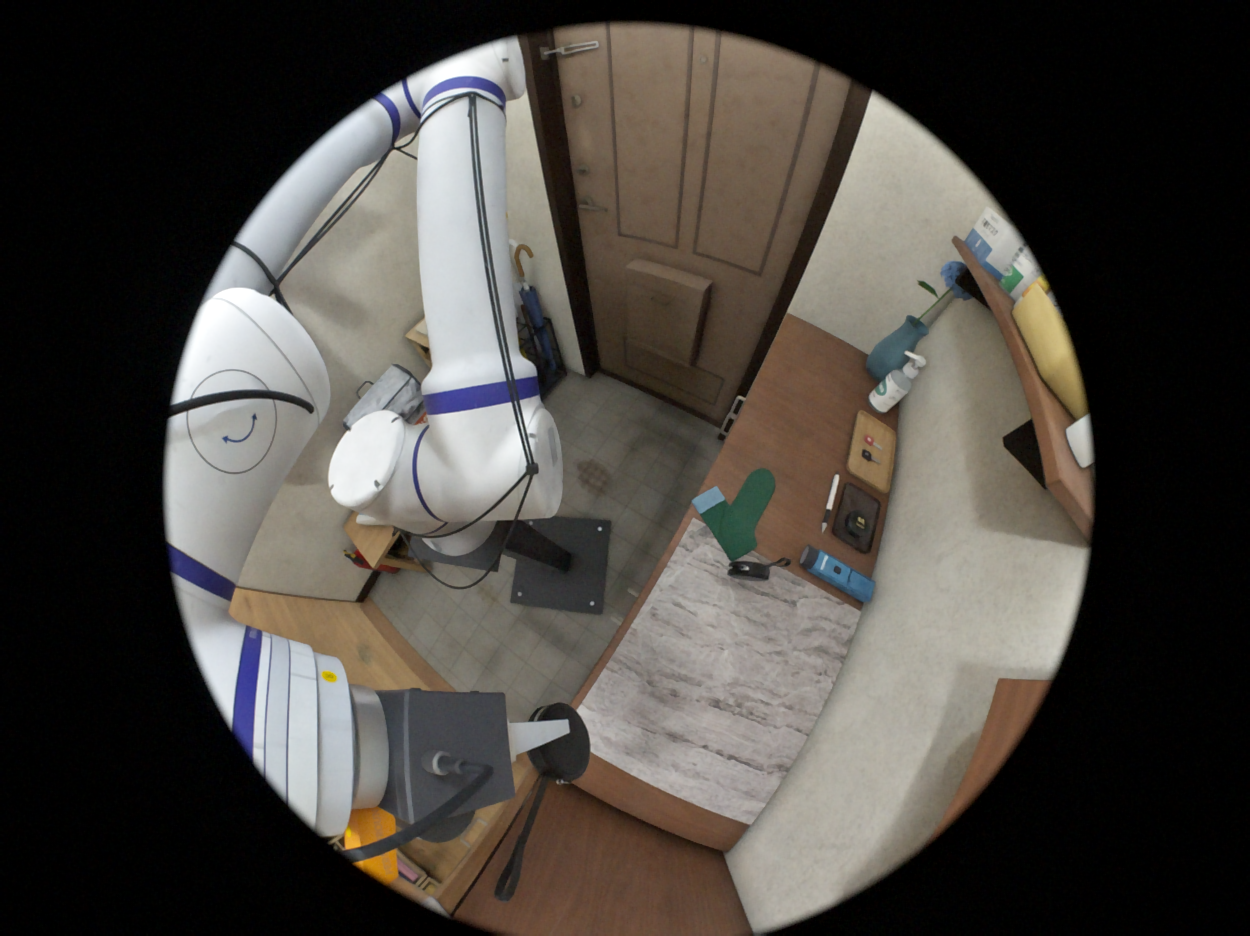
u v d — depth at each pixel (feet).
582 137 2.166
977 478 0.992
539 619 4.447
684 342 4.052
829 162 1.417
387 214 2.091
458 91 0.475
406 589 4.611
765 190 1.992
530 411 1.140
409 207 2.248
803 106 1.116
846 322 2.417
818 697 1.333
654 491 5.208
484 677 4.080
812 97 1.002
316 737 0.183
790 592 1.577
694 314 3.530
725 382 4.698
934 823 0.337
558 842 0.785
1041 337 0.431
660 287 3.424
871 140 0.960
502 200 0.838
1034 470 0.561
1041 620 0.415
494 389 0.996
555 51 1.135
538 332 4.888
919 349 1.968
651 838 1.019
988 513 0.856
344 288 2.208
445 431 1.010
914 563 1.257
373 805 0.224
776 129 1.417
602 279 4.116
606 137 2.097
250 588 2.246
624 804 1.159
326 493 3.174
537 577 4.662
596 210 2.875
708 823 1.087
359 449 1.093
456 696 0.398
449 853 2.670
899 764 0.652
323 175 0.383
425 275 0.830
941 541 1.116
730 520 1.736
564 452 5.546
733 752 1.254
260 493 0.251
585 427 5.739
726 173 2.019
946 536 1.093
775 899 0.530
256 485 0.239
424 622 4.397
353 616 4.375
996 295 0.658
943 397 1.472
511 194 2.911
